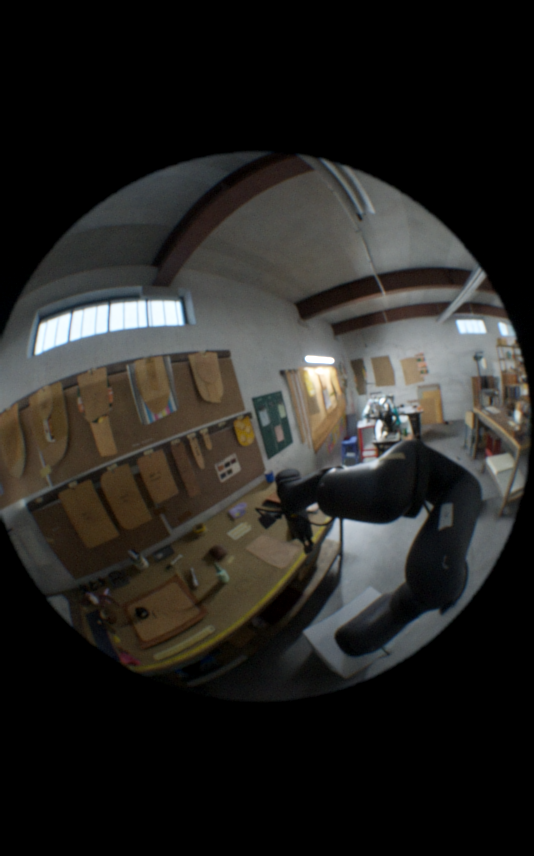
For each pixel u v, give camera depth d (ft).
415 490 0.460
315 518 3.030
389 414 6.208
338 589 3.101
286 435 6.349
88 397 2.047
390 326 10.941
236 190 0.789
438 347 8.284
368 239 2.502
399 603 0.299
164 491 3.063
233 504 4.327
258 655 1.457
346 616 0.972
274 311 6.656
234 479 4.586
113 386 2.572
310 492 1.260
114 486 2.336
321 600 2.935
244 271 4.612
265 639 1.683
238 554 2.570
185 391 3.770
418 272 3.174
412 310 7.554
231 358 4.827
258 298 5.958
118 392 2.656
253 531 3.135
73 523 1.492
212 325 4.378
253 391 5.373
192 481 3.549
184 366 3.762
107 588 1.337
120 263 2.011
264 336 5.988
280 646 1.702
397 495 0.452
